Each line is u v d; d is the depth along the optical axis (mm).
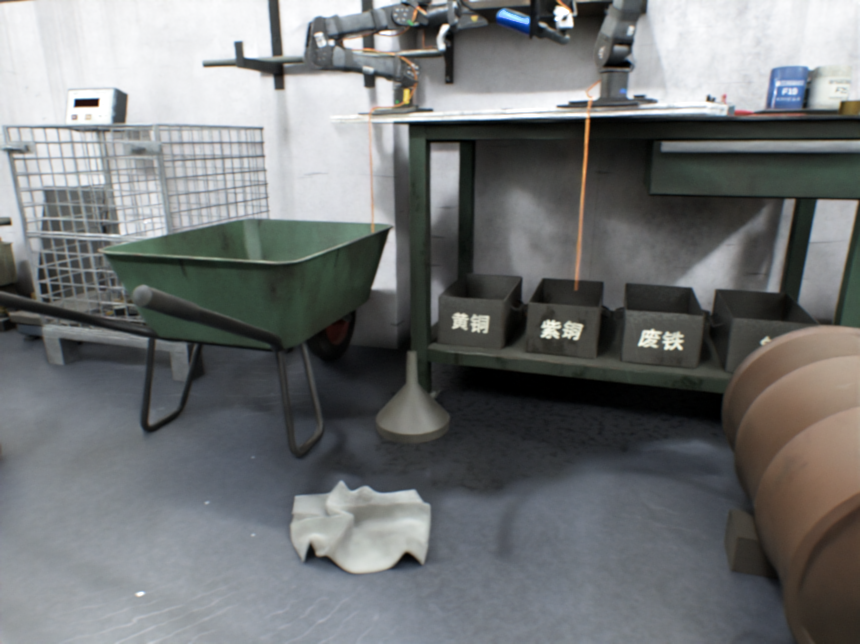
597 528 1211
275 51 2059
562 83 2052
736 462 1159
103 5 2490
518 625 969
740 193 1419
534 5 1614
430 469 1429
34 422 1674
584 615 989
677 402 1791
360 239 1603
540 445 1540
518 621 977
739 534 1072
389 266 2166
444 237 2334
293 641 939
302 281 1368
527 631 957
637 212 2098
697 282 2104
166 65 2481
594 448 1525
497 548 1152
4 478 1396
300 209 2208
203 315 1026
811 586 807
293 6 2002
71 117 2436
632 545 1160
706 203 2025
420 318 1760
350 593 1039
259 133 2443
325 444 1548
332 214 2175
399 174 2113
